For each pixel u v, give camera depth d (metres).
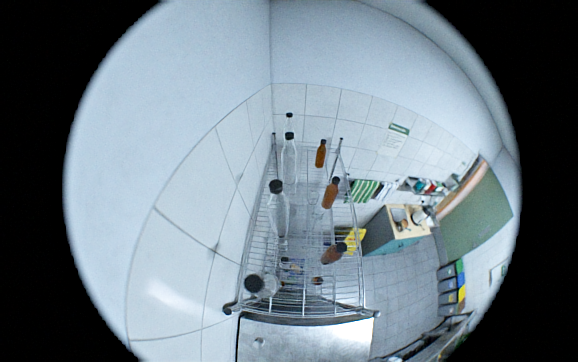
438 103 0.457
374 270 1.684
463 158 0.676
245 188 0.466
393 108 0.623
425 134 0.682
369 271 1.685
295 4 0.225
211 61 0.157
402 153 0.869
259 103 0.499
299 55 0.483
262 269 0.766
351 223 1.843
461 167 0.764
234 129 0.331
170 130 0.130
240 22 0.160
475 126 0.355
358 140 0.859
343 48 0.418
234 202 0.381
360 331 0.280
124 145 0.062
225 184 0.320
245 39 0.228
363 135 0.822
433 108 0.505
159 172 0.123
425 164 0.894
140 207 0.093
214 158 0.259
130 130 0.065
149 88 0.068
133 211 0.081
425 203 1.368
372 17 0.206
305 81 0.602
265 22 0.285
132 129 0.067
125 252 0.059
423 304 1.048
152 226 0.109
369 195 1.171
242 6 0.114
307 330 0.308
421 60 0.296
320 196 1.389
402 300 1.247
